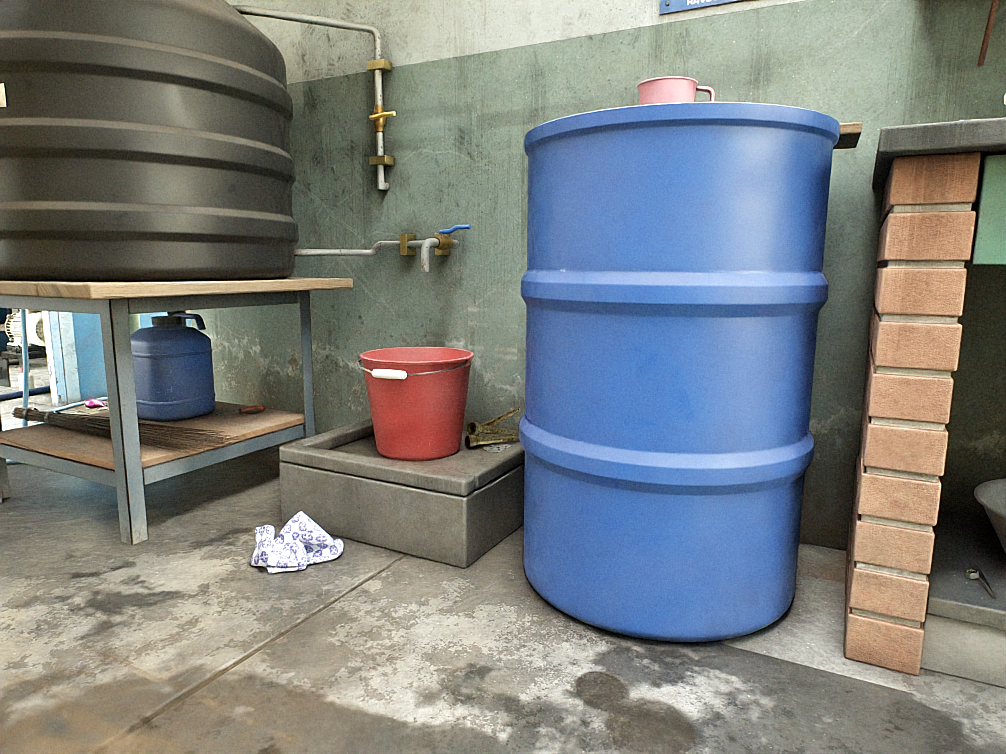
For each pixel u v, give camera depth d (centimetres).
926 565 102.8
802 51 141.8
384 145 194.9
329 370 217.8
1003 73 126.8
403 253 191.5
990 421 135.9
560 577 121.0
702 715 96.2
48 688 101.2
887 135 93.4
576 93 166.0
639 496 109.6
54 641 113.7
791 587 122.2
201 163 151.6
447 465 161.4
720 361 104.4
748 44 146.4
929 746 90.2
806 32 140.9
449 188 186.8
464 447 177.4
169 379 189.3
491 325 187.0
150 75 142.6
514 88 173.4
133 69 140.5
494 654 110.8
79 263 144.2
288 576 137.9
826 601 129.2
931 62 131.7
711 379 104.8
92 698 98.9
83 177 141.5
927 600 105.1
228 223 157.2
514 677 104.7
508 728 93.2
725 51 148.8
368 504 151.7
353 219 204.1
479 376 191.3
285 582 135.3
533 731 92.6
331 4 196.3
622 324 106.3
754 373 105.9
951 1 128.9
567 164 109.2
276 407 231.8
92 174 141.8
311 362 198.7
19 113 138.7
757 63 146.1
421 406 160.5
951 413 138.8
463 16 177.2
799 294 105.9
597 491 112.9
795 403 112.2
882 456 103.3
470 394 193.6
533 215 120.7
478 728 93.1
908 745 90.4
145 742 89.9
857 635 108.8
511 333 184.4
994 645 102.5
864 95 137.8
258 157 163.1
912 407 100.5
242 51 157.9
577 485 115.4
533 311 122.7
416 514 145.5
